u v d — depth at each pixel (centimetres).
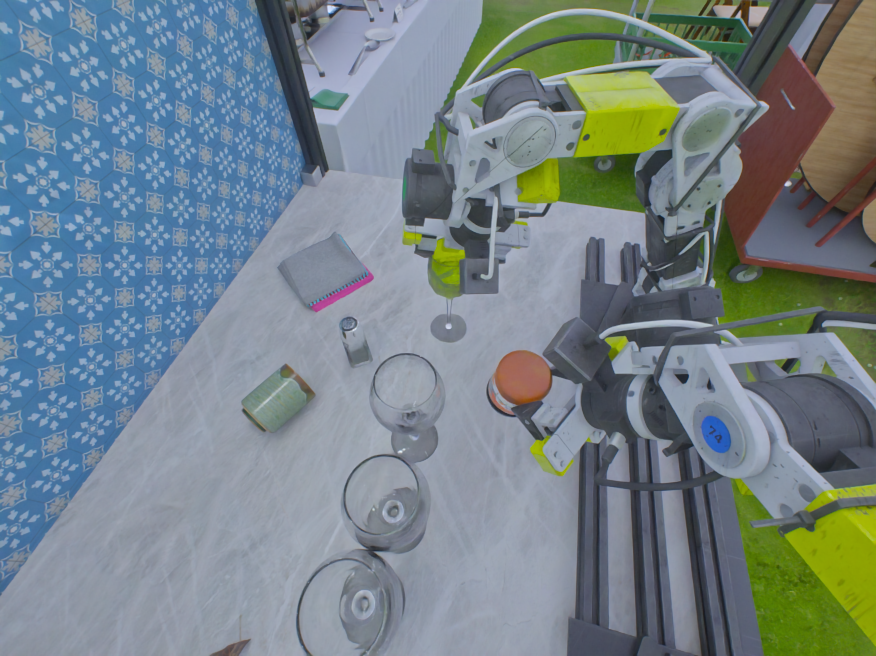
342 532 51.3
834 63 137.0
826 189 171.5
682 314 27.2
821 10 249.9
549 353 32.5
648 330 29.0
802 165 165.9
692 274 47.9
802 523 17.3
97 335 53.1
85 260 49.7
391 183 96.1
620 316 65.6
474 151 30.8
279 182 86.5
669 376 25.5
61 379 49.7
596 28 376.4
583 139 31.6
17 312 43.7
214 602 47.1
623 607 46.2
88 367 52.8
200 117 62.6
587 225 85.9
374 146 171.6
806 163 164.9
